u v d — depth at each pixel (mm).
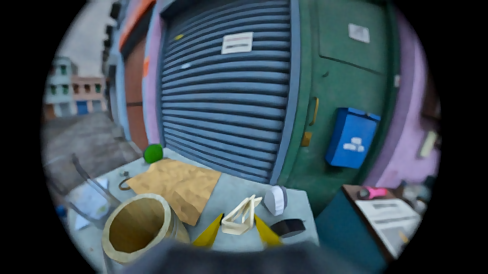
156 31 556
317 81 406
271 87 508
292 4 277
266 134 590
